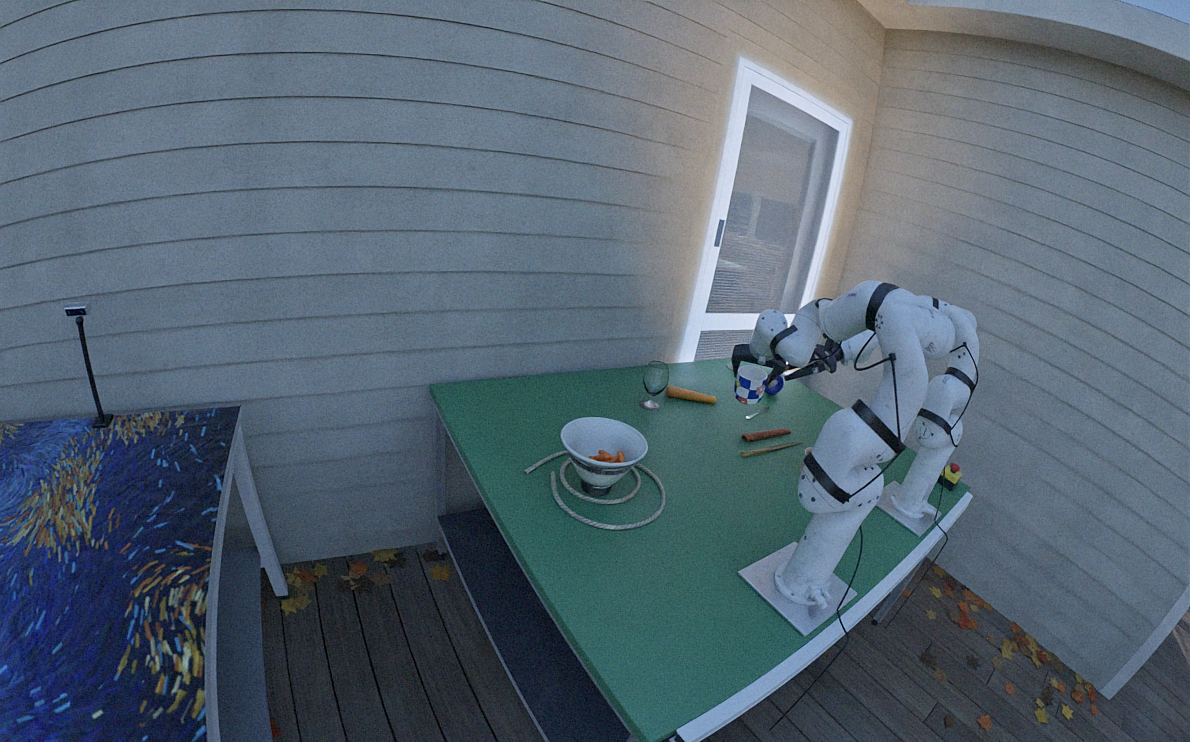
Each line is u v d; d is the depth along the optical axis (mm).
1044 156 1351
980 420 1832
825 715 1233
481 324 1543
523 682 1086
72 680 276
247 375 1186
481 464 1132
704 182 1756
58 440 681
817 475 718
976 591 1775
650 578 875
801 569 829
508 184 1382
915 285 2107
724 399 1724
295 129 991
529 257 1528
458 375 1574
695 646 729
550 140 1385
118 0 490
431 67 1106
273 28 822
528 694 1053
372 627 1356
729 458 1343
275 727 890
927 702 1222
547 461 1192
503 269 1497
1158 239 907
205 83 788
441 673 1265
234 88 842
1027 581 1522
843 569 941
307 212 1109
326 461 1440
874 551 1005
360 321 1326
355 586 1492
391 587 1543
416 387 1515
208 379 1117
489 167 1331
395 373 1452
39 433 660
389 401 1481
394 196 1226
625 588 843
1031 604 1477
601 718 1015
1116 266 1133
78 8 407
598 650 702
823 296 2495
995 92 1480
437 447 1522
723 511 1107
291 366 1258
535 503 1035
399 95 1098
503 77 1221
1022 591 1539
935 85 1759
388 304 1349
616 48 1336
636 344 1924
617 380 1727
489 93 1223
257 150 960
